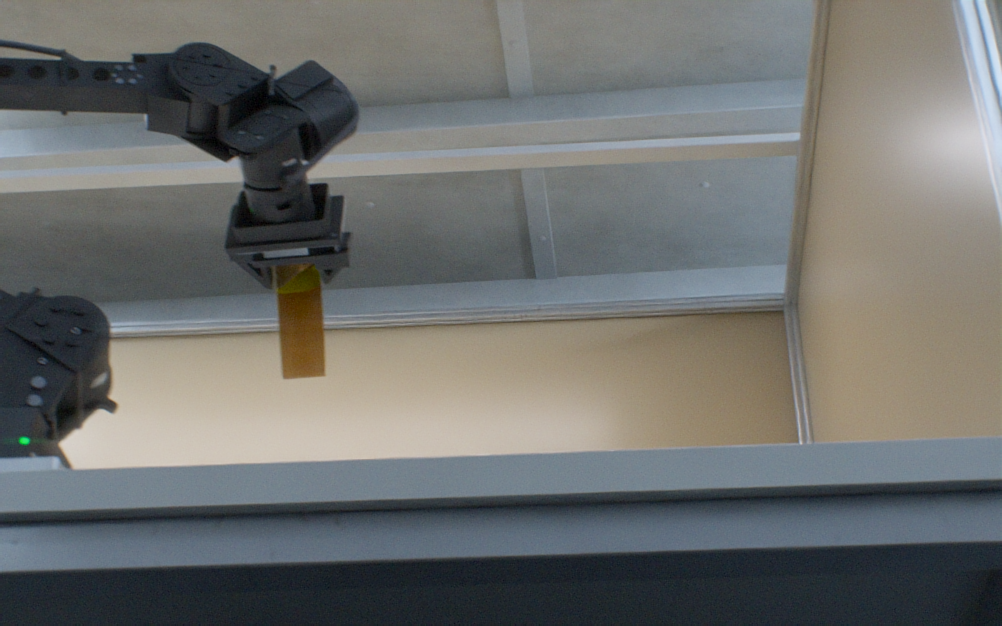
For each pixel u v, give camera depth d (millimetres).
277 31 2528
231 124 1425
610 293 3012
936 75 1447
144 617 1168
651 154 2386
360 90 2636
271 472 1044
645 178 2812
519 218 2904
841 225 2094
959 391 1405
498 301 3027
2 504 1046
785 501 1013
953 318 1417
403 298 3054
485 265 3019
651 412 2577
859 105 1901
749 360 2621
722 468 1020
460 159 2397
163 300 3110
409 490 1028
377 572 1023
